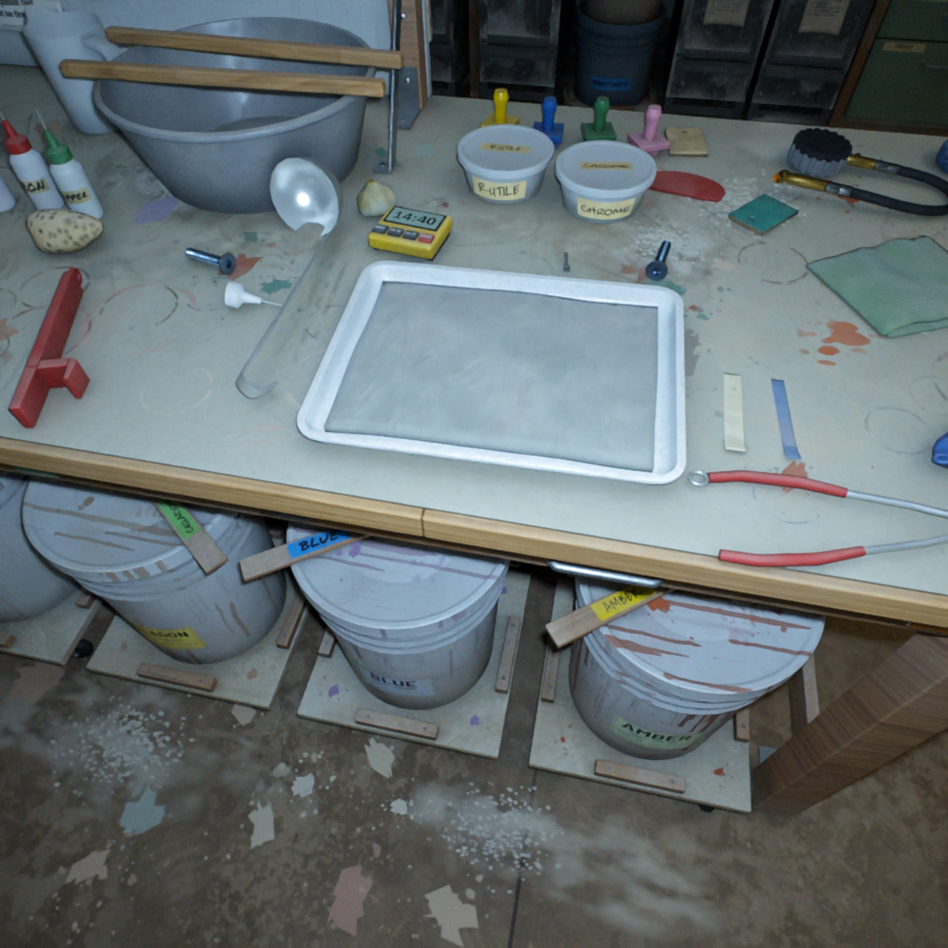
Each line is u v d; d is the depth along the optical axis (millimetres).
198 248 797
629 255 776
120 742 1217
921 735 776
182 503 945
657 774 1066
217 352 687
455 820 1132
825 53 2255
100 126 961
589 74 2457
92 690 1276
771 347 679
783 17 2198
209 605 1054
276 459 601
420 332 680
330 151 816
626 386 630
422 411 614
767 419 621
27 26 896
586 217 813
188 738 1220
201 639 1121
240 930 1043
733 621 839
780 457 593
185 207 851
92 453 608
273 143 755
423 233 765
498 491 576
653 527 551
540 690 1169
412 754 1197
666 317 702
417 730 1113
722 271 755
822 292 730
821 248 779
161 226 826
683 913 1048
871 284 714
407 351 663
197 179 792
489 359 655
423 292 719
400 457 600
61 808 1152
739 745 1108
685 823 1124
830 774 934
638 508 563
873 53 2292
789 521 553
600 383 633
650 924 1040
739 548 538
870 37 2233
